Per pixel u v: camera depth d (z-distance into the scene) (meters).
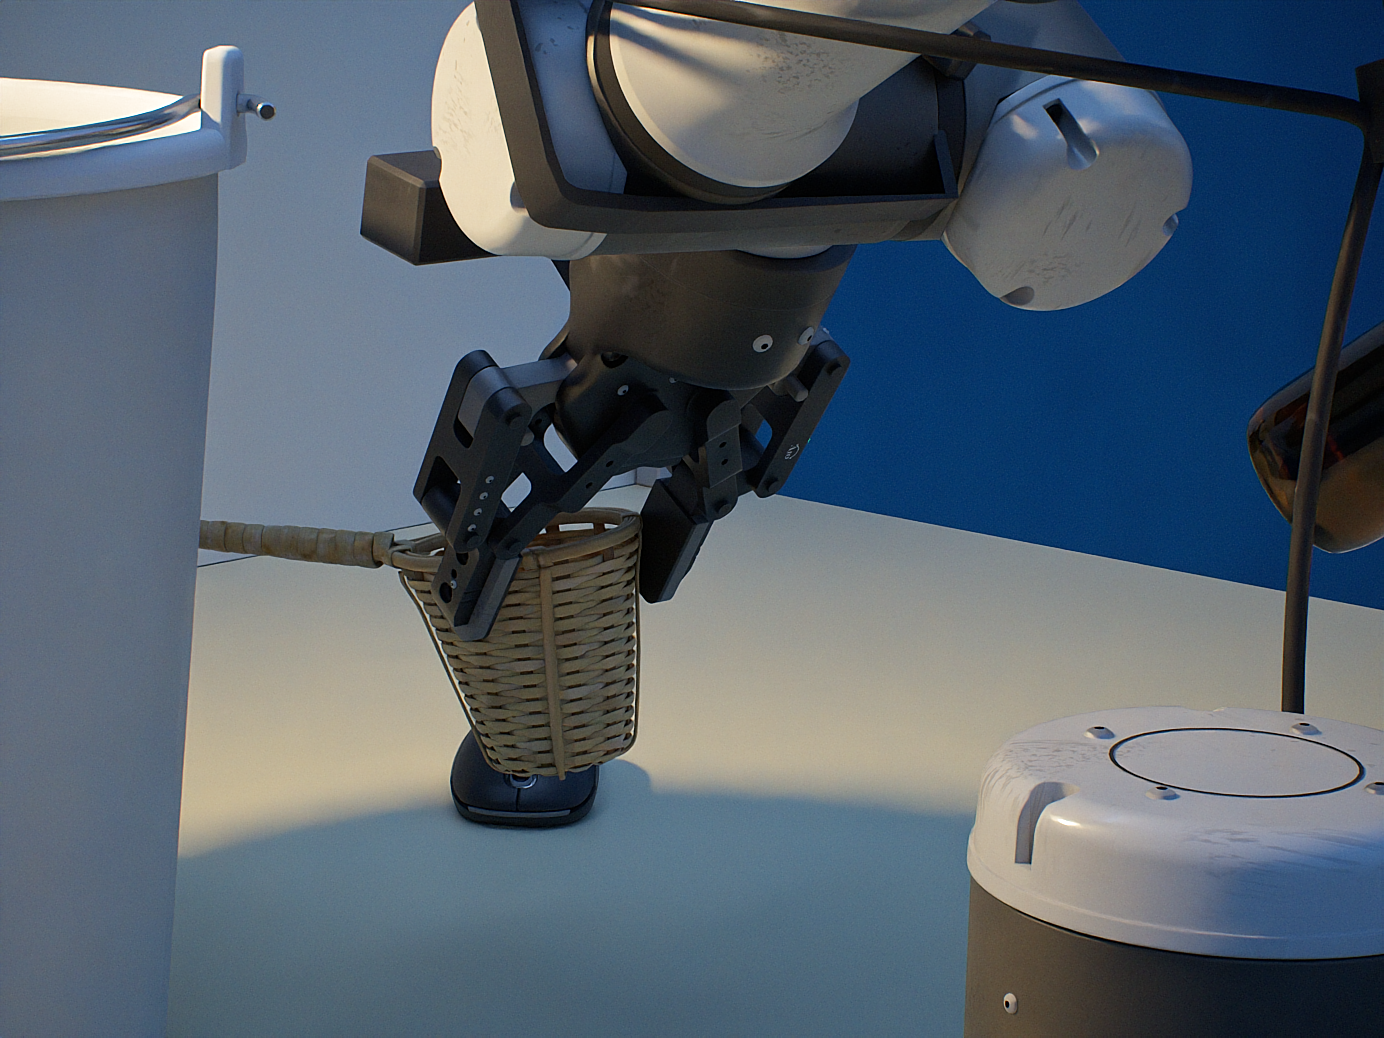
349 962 1.074
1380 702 1.438
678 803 1.261
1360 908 0.534
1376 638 1.555
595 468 0.975
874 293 2.181
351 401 1.705
